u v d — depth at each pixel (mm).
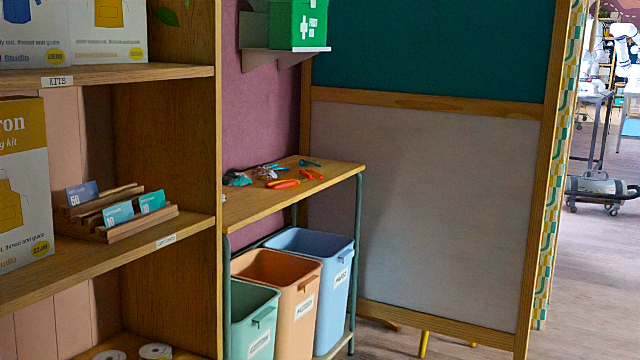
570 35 2008
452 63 2119
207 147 1398
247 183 1916
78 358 1501
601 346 2615
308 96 2386
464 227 2216
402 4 2157
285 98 2334
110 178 1534
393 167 2295
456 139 2165
